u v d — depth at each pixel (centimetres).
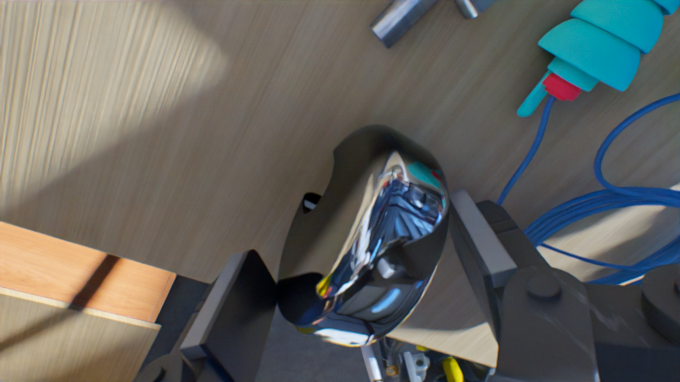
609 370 5.1
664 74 12.9
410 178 8.0
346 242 7.6
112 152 12.0
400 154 8.3
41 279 80.9
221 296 8.6
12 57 10.1
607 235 17.3
